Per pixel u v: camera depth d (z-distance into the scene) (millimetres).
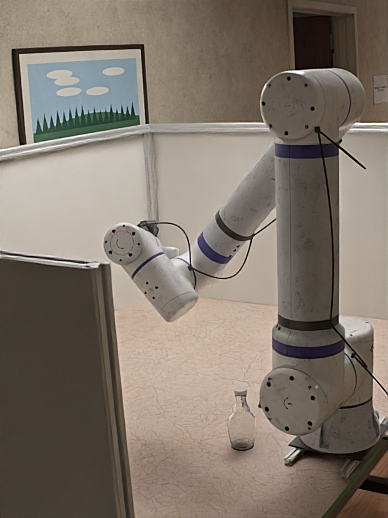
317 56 5625
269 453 1855
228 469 1792
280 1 4462
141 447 1925
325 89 1452
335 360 1597
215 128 2908
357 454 1763
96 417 925
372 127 2575
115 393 931
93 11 3080
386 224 2658
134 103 3353
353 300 2799
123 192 3017
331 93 1468
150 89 3463
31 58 2797
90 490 966
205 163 2998
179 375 2372
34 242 2622
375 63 5906
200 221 3076
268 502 1639
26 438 1009
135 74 3339
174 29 3576
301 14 6707
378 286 2731
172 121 3633
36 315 937
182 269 1840
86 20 3050
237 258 3025
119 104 3266
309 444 1813
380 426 1891
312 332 1577
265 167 1718
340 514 3052
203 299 3126
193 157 3021
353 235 2737
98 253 2921
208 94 3879
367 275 2745
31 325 947
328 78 1492
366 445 1779
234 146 2910
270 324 2781
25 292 938
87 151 2813
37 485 1023
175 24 3579
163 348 2609
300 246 1535
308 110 1435
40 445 997
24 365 973
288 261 1558
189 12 3668
